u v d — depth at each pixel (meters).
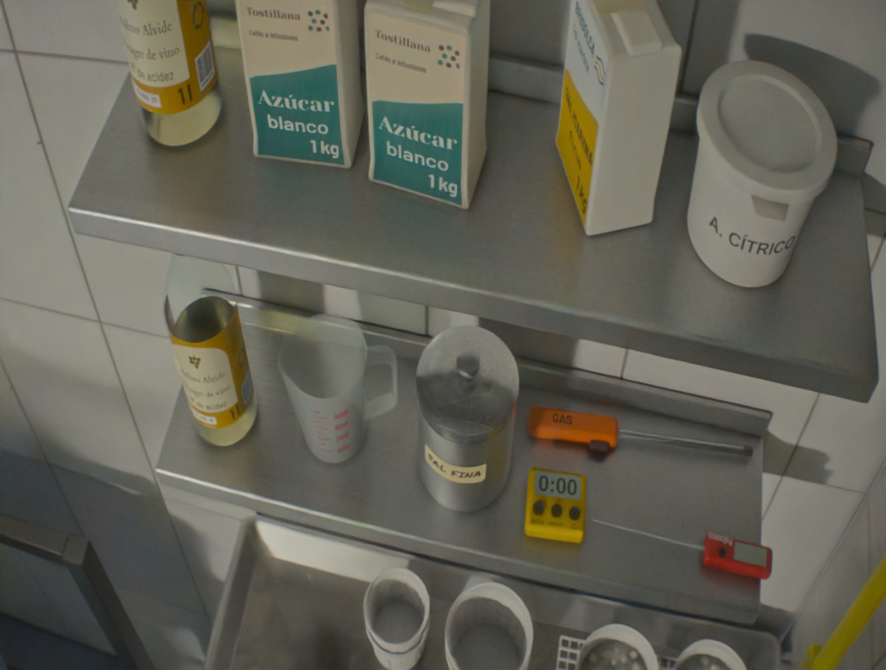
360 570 1.532
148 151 0.846
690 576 1.047
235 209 0.812
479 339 1.029
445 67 0.717
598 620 1.483
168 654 2.191
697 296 0.771
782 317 0.762
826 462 1.158
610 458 1.119
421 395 1.000
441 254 0.789
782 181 0.688
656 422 1.142
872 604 0.920
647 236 0.800
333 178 0.828
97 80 0.992
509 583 1.492
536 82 0.863
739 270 0.762
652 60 0.685
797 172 0.694
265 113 0.803
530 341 1.131
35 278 1.272
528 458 1.119
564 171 0.834
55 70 0.993
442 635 1.489
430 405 0.992
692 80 0.835
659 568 1.052
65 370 1.419
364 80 0.888
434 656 1.472
